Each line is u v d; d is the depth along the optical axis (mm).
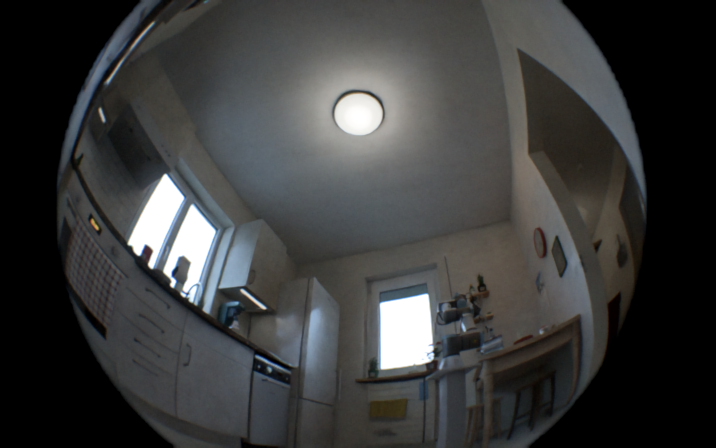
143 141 1326
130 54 760
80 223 567
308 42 1784
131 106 1131
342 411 2189
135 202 1530
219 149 2460
